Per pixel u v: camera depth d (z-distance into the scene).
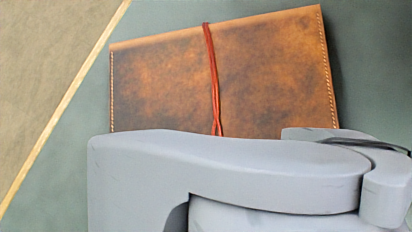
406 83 0.413
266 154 0.130
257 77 0.419
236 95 0.419
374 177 0.113
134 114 0.436
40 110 1.431
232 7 0.469
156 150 0.131
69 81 1.435
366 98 0.417
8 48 1.522
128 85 0.445
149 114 0.432
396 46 0.424
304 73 0.411
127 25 0.490
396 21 0.430
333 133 0.170
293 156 0.130
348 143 0.153
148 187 0.134
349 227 0.109
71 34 1.479
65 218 0.448
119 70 0.451
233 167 0.116
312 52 0.415
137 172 0.137
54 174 0.463
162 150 0.130
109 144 0.149
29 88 1.461
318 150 0.140
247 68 0.424
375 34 0.431
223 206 0.118
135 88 0.442
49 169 0.466
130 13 0.493
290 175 0.112
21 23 1.537
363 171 0.119
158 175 0.131
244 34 0.433
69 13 1.503
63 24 1.497
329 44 0.438
